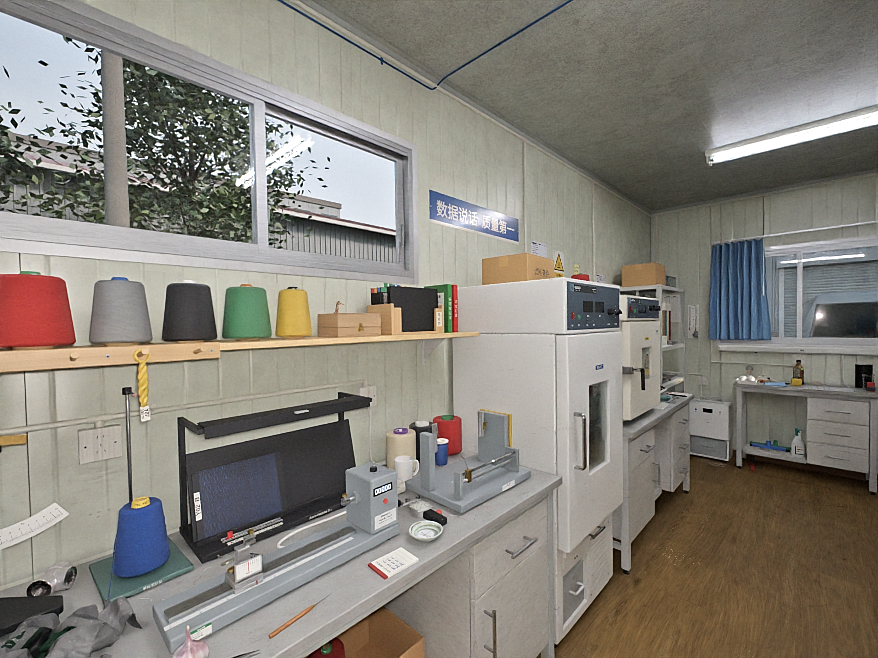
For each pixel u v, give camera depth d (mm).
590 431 2083
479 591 1203
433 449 1336
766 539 2484
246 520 1153
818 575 2130
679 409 2945
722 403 3889
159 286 1144
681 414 2977
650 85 2054
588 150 2828
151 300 1130
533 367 1677
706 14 1582
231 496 1142
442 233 2004
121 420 1083
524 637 1390
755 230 3816
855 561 2247
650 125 2478
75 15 1011
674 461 2838
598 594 2010
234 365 1292
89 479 1036
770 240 3742
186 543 1095
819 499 3017
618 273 3766
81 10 1018
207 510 1093
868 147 2853
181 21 1180
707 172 3289
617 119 2397
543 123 2431
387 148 1746
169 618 754
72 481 1012
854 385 3385
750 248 3821
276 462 1251
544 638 1493
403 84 1810
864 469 3106
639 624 1808
